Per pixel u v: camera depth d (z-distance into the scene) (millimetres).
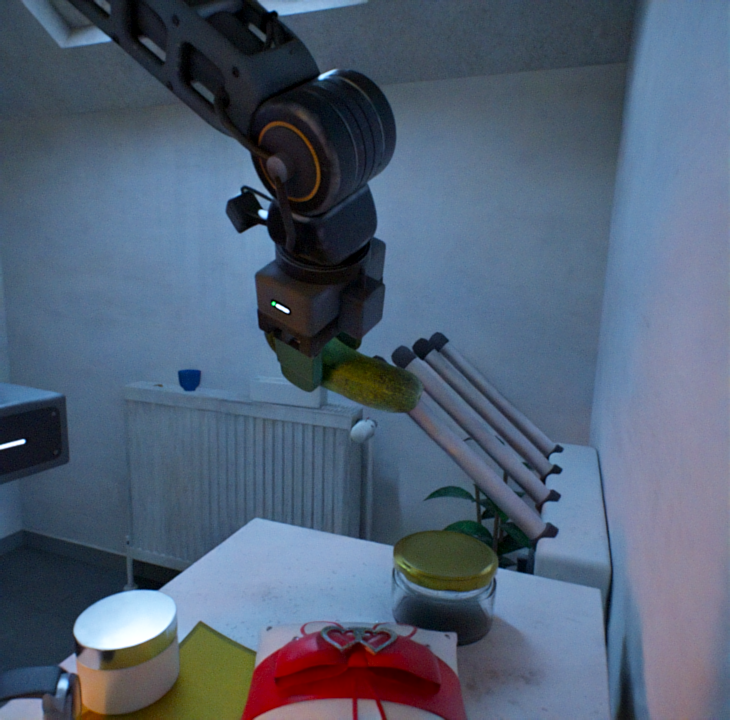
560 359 1431
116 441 2014
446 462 1581
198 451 1732
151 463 1812
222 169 1698
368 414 1645
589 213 1358
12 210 2028
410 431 1606
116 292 1913
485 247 1456
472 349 1508
